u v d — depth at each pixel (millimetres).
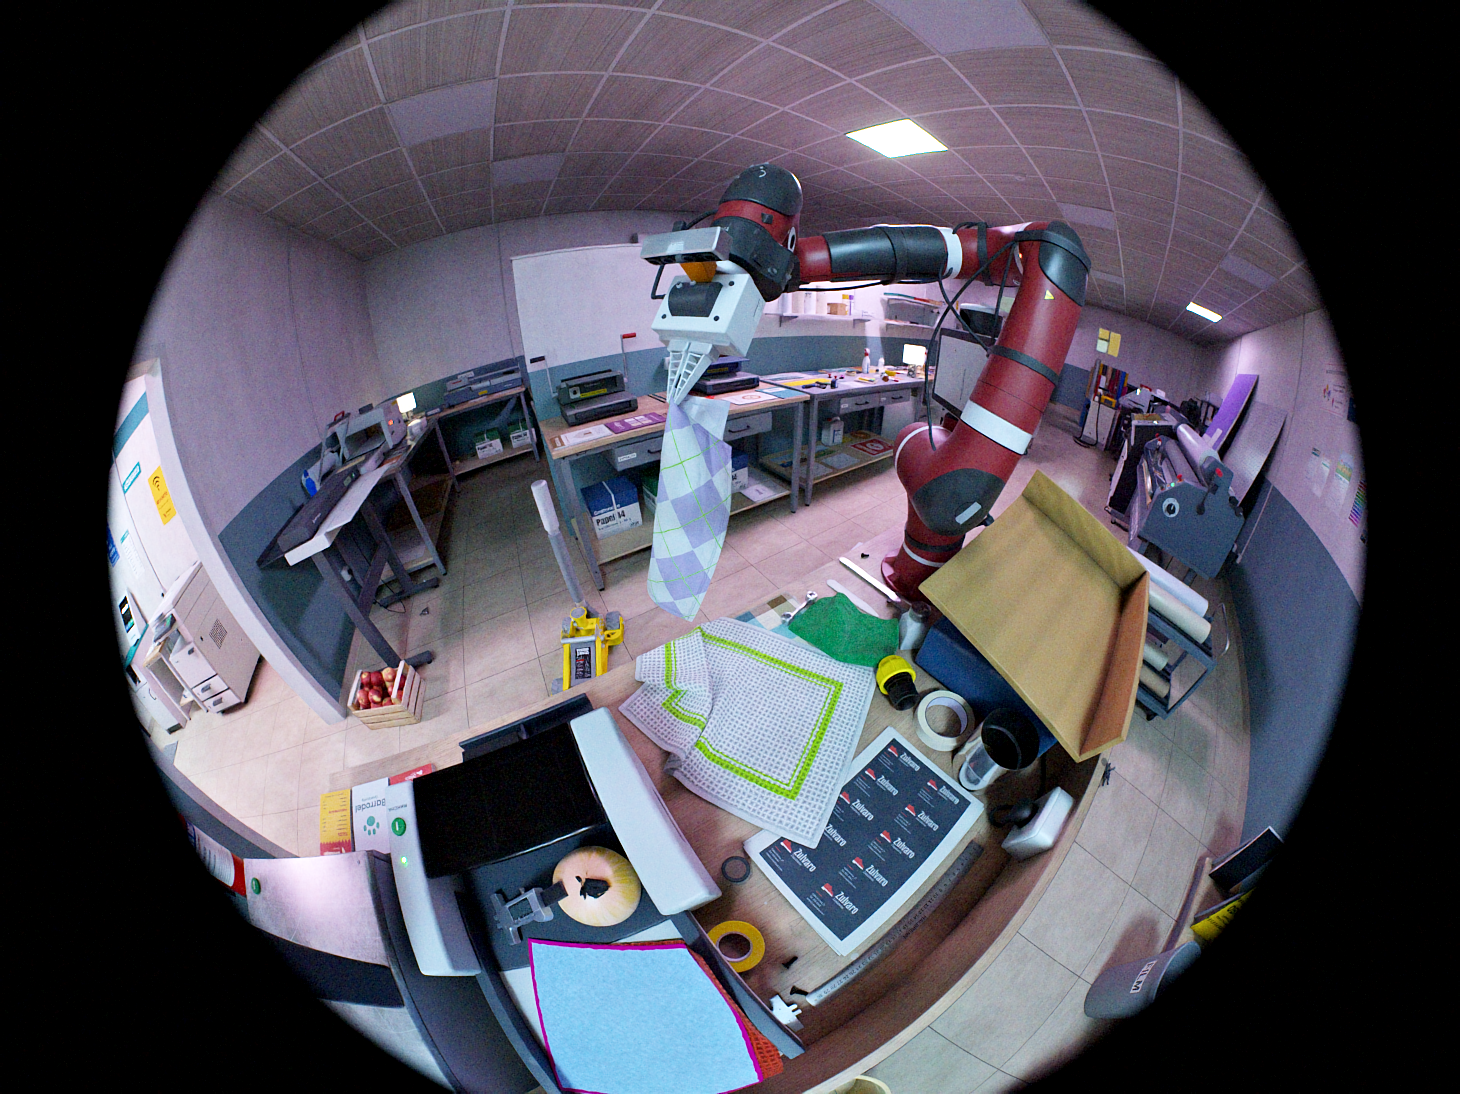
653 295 379
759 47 744
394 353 2791
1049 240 255
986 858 299
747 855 362
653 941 197
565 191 2485
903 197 2863
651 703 567
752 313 335
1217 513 793
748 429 2138
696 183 2867
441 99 527
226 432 507
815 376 2843
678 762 461
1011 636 404
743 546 2418
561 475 2247
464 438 3816
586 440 1632
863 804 408
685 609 452
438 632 1720
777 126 1645
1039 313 302
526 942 168
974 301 8117
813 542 2433
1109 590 486
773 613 743
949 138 1361
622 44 627
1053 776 369
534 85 765
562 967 152
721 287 313
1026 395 351
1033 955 357
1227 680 799
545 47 494
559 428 1871
